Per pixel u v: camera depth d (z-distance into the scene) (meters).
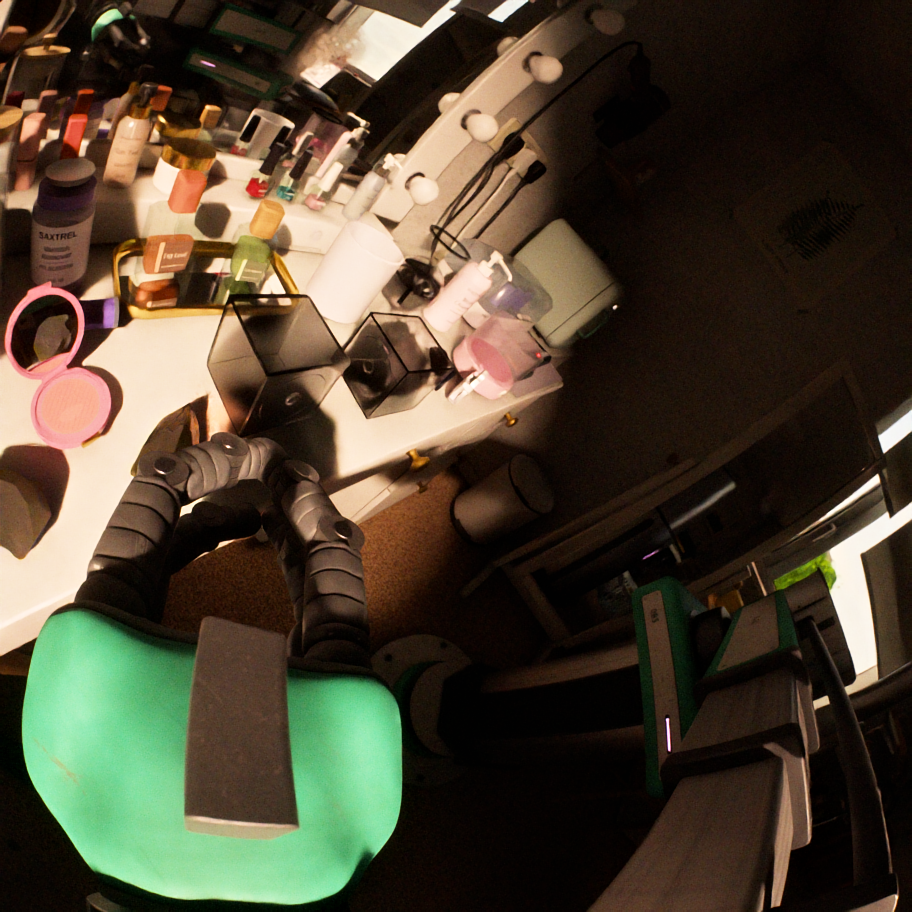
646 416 1.245
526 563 1.291
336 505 0.963
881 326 0.668
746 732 0.126
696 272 1.008
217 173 0.300
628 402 1.266
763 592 1.106
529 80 0.395
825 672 0.169
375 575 1.134
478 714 0.911
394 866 0.598
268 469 0.135
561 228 0.845
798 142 0.617
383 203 0.531
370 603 1.068
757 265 0.884
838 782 0.888
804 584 0.486
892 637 0.777
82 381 0.167
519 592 1.439
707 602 1.053
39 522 0.114
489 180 0.687
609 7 0.260
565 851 0.898
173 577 0.705
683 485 1.007
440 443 0.622
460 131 0.456
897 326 0.624
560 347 1.020
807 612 0.448
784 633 0.231
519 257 0.925
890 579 0.790
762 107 0.632
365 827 0.051
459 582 1.363
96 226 0.192
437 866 0.656
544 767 1.109
